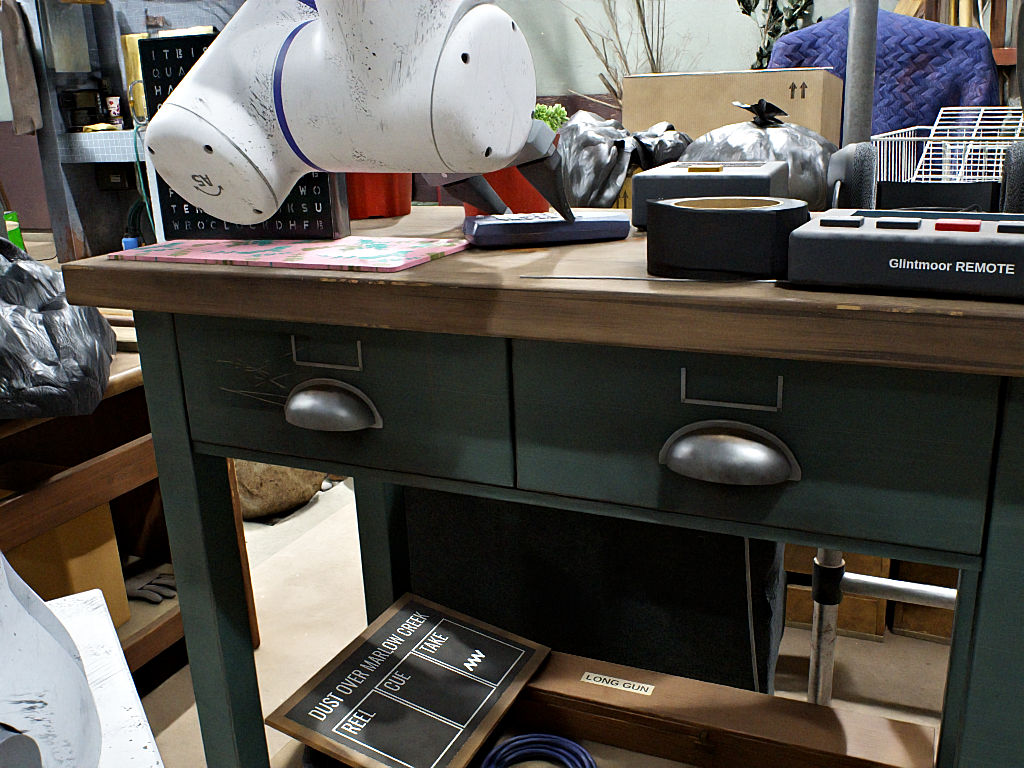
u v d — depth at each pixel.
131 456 1.503
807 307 0.596
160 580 1.703
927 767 0.998
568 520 1.310
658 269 0.688
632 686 1.161
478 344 0.751
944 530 0.638
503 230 0.826
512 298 0.682
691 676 1.298
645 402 0.705
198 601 0.980
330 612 1.905
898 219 0.611
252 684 1.041
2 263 1.412
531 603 1.377
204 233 0.950
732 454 0.664
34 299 1.355
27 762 0.277
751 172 0.873
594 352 0.711
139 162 5.948
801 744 1.043
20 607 0.314
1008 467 0.610
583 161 2.588
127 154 6.027
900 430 0.632
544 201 0.998
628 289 0.650
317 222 0.910
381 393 0.804
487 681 1.155
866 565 1.690
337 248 0.856
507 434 0.763
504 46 0.564
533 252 0.818
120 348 1.566
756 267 0.652
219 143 0.596
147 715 1.596
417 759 1.017
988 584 0.636
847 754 1.024
